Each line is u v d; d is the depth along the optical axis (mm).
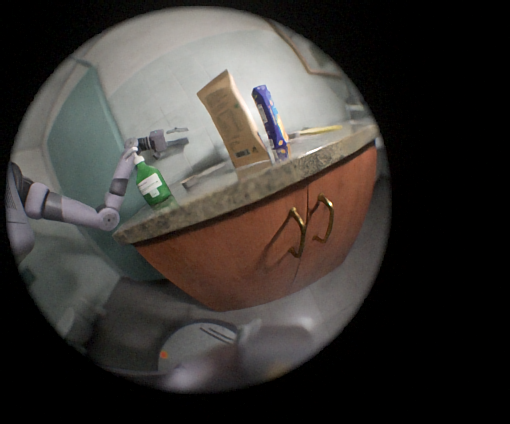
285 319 299
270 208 173
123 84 358
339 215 158
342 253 222
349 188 126
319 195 147
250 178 138
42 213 120
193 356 197
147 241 236
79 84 251
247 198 150
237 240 208
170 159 542
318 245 203
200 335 295
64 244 720
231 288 304
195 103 416
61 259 606
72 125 378
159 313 647
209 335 286
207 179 244
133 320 594
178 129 399
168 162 549
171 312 639
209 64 310
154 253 252
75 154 464
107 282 1043
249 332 60
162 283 977
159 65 316
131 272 906
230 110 139
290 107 350
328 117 297
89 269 904
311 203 159
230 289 308
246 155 178
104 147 463
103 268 1104
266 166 141
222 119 155
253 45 205
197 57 291
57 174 514
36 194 99
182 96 403
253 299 359
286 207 169
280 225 185
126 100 407
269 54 217
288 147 180
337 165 117
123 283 1140
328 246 205
